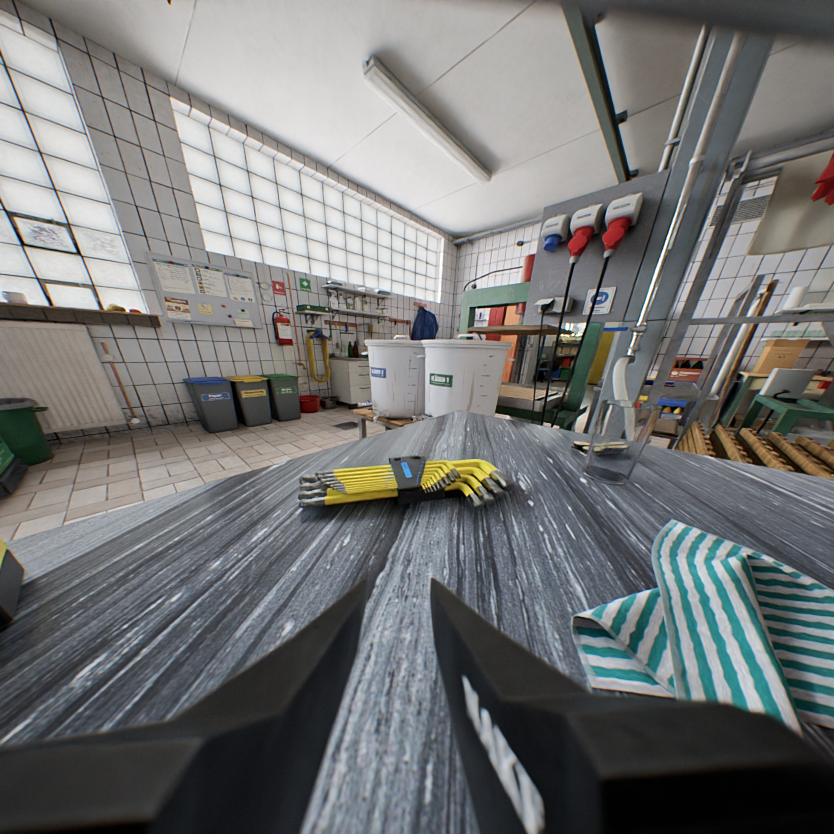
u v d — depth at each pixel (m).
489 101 2.006
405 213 3.640
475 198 3.293
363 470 0.348
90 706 0.135
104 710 0.134
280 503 0.313
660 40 1.587
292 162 2.621
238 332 2.673
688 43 1.599
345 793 0.111
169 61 1.784
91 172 1.880
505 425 0.669
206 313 2.444
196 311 2.391
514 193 3.166
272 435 2.384
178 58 1.764
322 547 0.247
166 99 1.943
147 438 2.225
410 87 1.916
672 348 1.100
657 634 0.175
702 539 0.270
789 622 0.188
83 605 0.187
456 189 3.119
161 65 1.811
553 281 1.233
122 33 1.629
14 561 0.204
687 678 0.152
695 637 0.174
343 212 3.181
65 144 1.779
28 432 1.657
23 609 0.183
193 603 0.190
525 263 1.777
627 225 0.973
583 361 1.711
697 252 2.811
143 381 2.288
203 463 1.792
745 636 0.171
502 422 0.697
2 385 1.736
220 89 1.971
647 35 1.564
